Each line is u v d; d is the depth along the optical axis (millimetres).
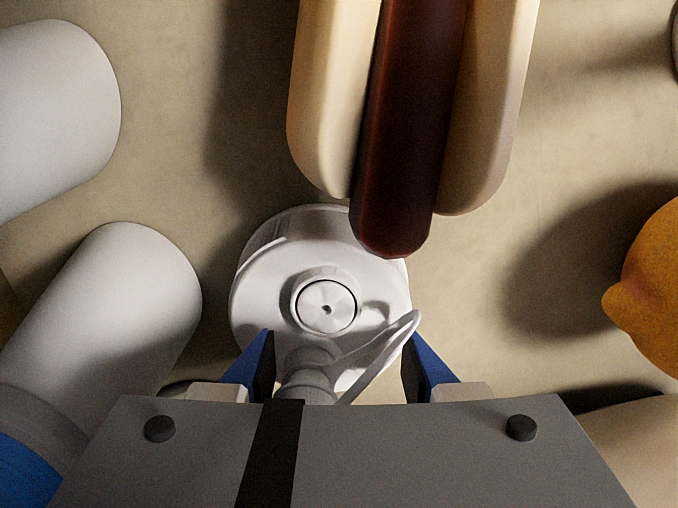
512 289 165
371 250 104
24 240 157
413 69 89
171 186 146
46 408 87
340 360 138
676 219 116
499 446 66
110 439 66
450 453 66
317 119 91
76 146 112
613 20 115
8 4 112
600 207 147
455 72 93
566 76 125
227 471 62
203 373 189
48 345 98
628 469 136
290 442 66
